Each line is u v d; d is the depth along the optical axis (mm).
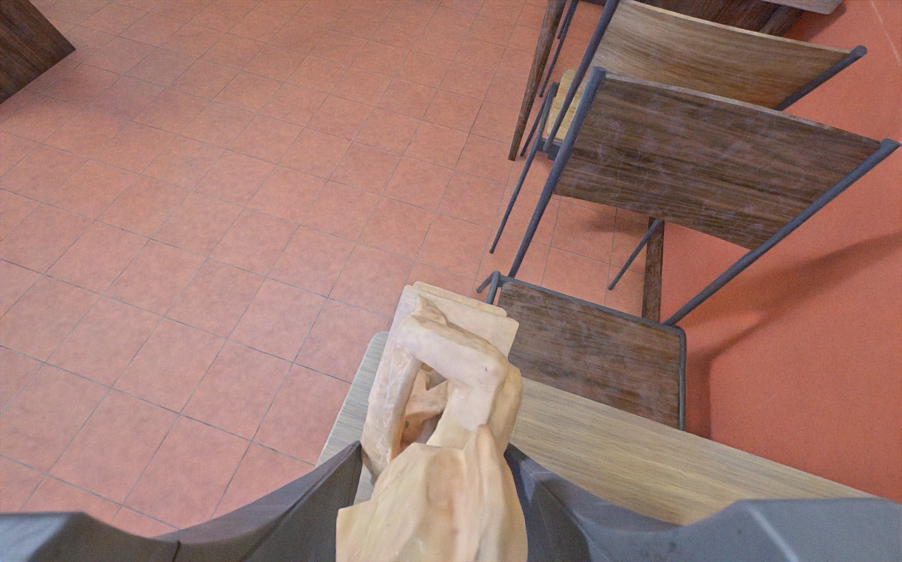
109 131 1421
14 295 1100
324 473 94
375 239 1265
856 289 548
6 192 1266
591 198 549
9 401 968
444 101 1614
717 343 807
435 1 1983
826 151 411
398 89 1633
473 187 1397
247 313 1116
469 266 1237
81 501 878
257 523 63
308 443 963
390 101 1594
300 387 1026
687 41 514
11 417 951
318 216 1295
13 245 1175
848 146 400
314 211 1304
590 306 696
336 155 1432
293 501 75
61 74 1552
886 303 502
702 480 311
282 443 960
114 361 1030
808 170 431
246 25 1785
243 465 932
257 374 1036
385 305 1155
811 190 444
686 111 426
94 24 1720
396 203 1341
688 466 316
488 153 1484
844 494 313
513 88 1683
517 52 1812
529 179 1433
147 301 1116
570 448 317
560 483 88
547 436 320
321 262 1212
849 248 578
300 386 1028
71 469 906
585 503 75
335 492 99
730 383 734
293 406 1003
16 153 1346
